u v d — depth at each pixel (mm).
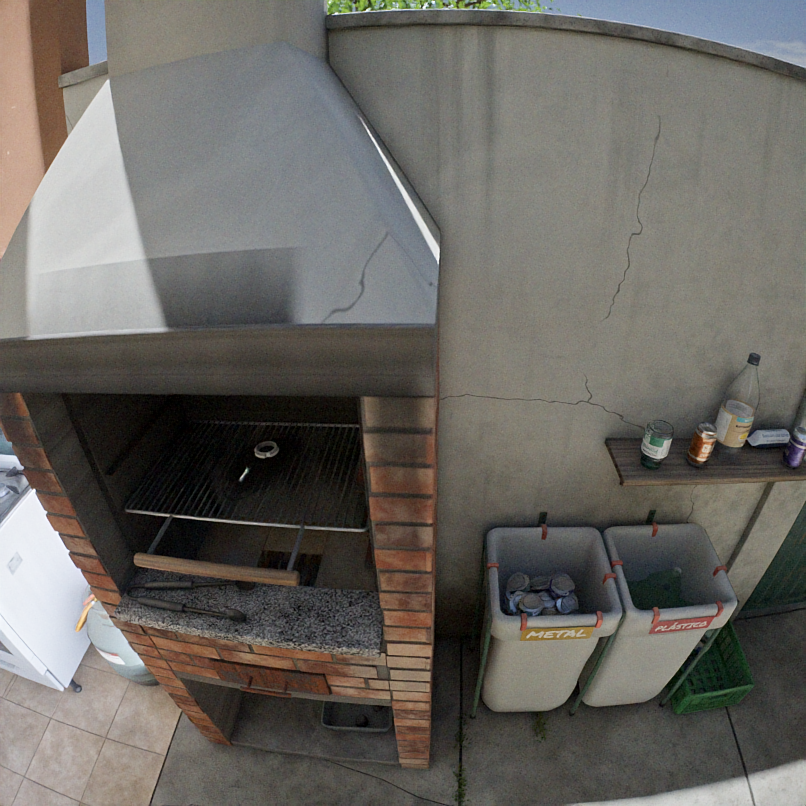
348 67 925
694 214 1036
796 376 1233
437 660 1855
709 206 1020
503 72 913
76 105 952
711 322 1177
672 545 1529
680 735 1458
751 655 1700
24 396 720
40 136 989
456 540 1641
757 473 1208
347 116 775
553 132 975
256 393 664
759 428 1338
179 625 942
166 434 1198
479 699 1694
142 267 637
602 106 931
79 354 648
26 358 658
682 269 1112
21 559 1380
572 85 913
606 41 849
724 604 1203
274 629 951
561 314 1204
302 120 631
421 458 715
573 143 983
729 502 1501
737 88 857
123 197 645
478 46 885
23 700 1497
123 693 1629
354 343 618
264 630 948
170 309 630
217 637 944
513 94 937
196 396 1267
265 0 601
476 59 902
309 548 1387
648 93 900
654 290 1149
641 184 1015
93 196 649
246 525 1464
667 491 1485
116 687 1647
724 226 1040
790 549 1661
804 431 1172
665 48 837
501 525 1593
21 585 1362
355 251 618
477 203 1076
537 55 885
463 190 1062
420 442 701
